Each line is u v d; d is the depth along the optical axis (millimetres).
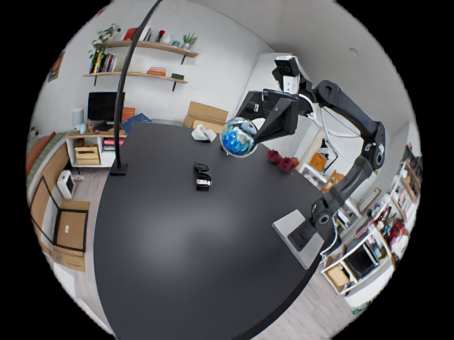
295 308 449
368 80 413
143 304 85
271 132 201
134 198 274
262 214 411
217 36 973
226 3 477
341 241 999
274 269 234
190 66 1139
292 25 550
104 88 729
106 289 64
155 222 250
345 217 1137
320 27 324
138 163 394
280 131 212
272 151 946
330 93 178
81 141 724
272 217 413
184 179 426
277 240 325
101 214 183
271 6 367
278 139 1788
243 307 137
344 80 885
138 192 297
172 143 628
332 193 272
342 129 1562
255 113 260
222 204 391
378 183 809
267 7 405
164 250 204
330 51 583
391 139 556
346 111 172
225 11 650
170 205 312
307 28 465
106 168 1081
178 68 1091
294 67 159
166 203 312
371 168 168
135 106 1106
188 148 643
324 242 357
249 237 311
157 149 523
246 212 396
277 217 421
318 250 293
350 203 1083
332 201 257
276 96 203
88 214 569
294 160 1016
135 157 413
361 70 402
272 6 361
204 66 1212
